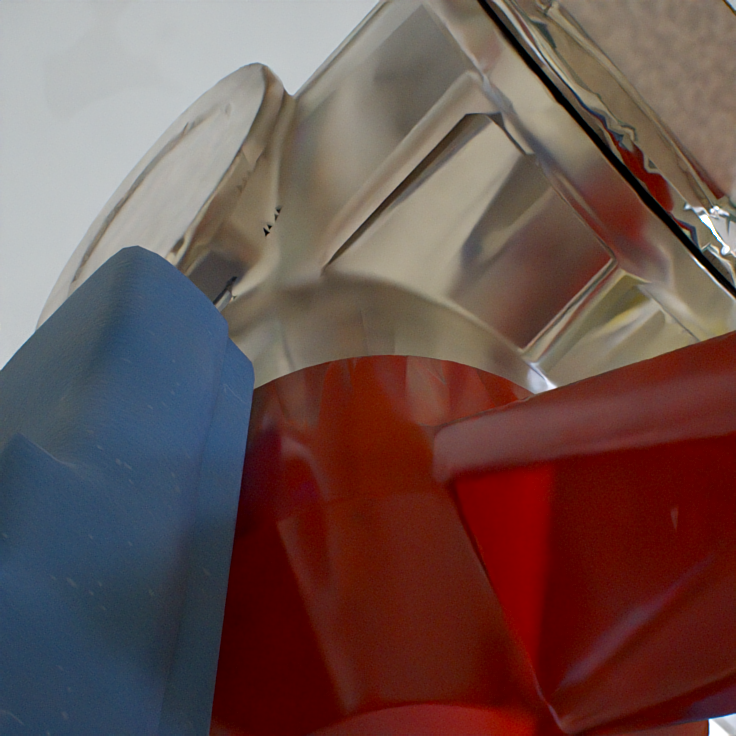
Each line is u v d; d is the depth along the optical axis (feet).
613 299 0.411
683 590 0.274
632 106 0.406
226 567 0.282
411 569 0.314
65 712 0.207
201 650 0.255
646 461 0.274
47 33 0.674
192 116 0.491
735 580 0.266
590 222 0.404
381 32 0.438
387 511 0.317
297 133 0.444
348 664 0.309
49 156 0.686
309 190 0.432
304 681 0.310
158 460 0.282
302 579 0.315
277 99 0.446
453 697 0.307
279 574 0.316
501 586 0.313
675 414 0.271
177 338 0.325
